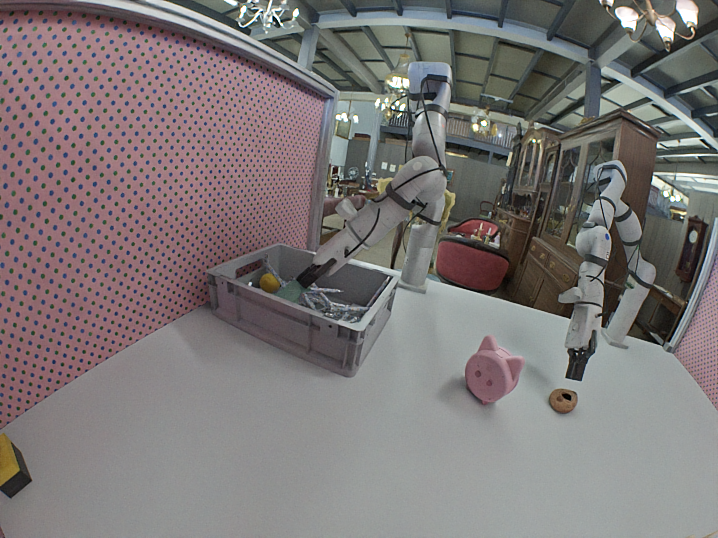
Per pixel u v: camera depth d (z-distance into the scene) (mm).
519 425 399
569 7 1026
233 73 476
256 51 464
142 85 293
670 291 2056
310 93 789
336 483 287
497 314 836
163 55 297
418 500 269
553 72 2491
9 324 153
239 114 553
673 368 523
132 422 274
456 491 281
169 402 339
